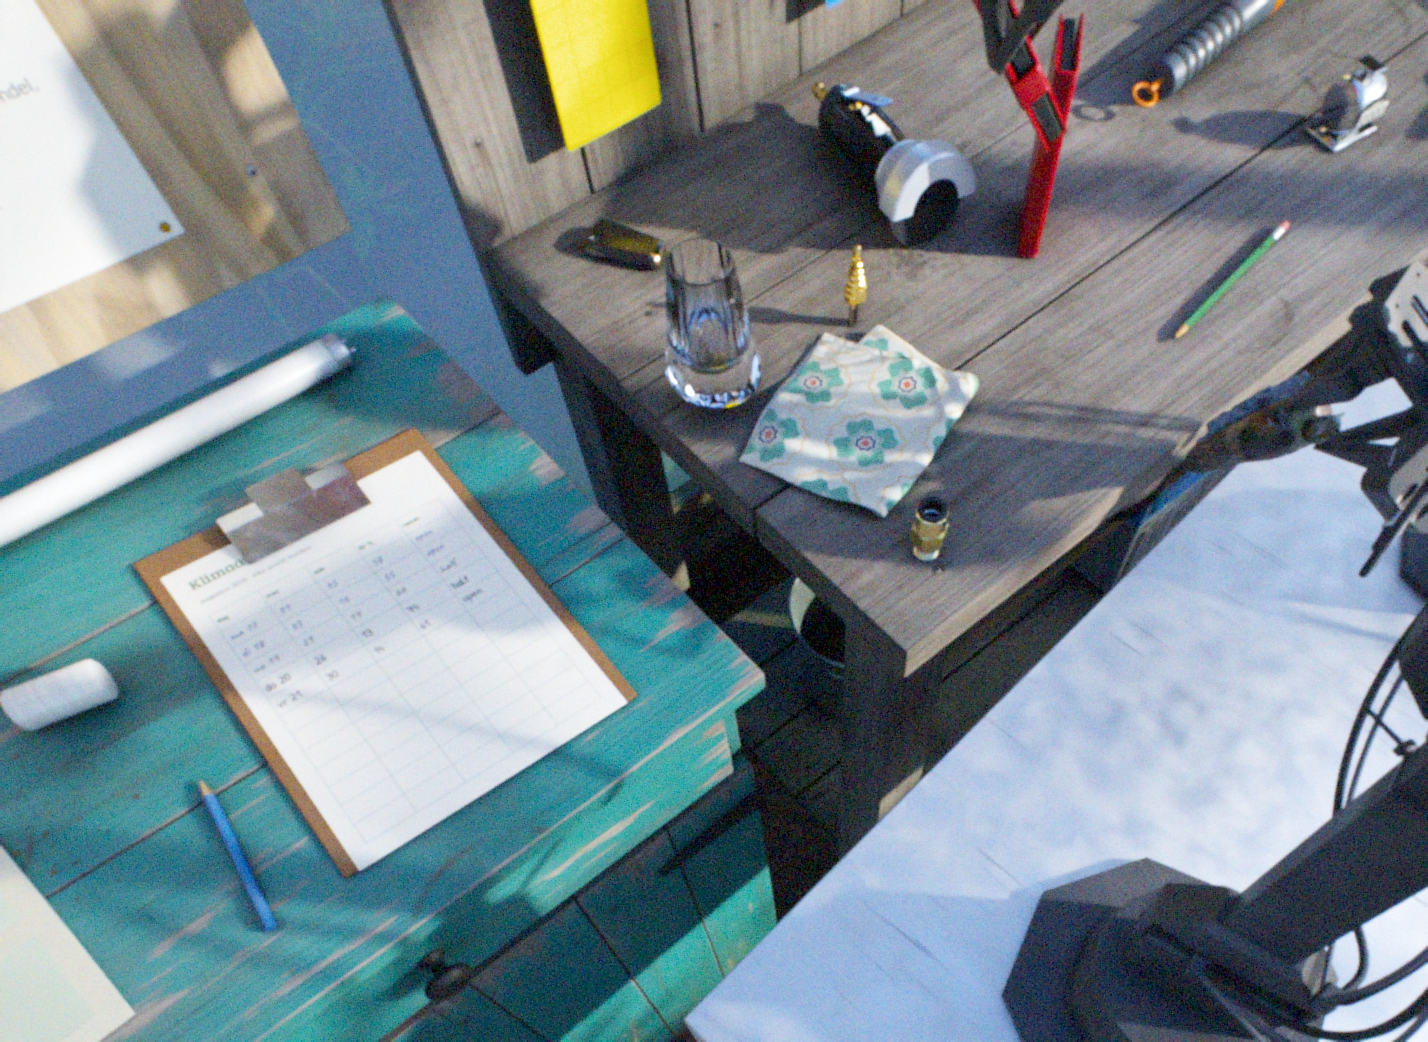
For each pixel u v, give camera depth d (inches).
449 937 29.28
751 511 32.45
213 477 32.52
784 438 32.81
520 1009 36.91
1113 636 33.84
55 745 28.59
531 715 28.87
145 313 32.05
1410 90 40.41
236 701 29.02
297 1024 25.92
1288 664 33.37
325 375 33.87
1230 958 22.35
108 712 29.03
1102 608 34.31
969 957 29.17
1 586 30.72
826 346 34.94
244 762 28.40
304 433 33.33
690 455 33.46
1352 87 37.72
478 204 35.66
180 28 28.11
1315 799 31.34
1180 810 31.17
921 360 34.60
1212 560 35.13
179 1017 25.47
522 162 35.72
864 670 37.36
